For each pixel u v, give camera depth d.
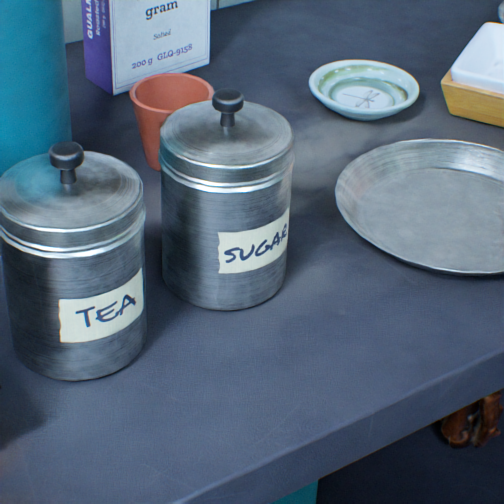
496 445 1.293
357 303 0.735
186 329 0.707
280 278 0.735
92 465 0.608
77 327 0.634
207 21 0.995
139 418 0.639
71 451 0.616
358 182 0.845
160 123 0.823
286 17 1.115
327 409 0.651
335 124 0.936
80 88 0.973
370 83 0.980
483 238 0.802
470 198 0.846
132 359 0.675
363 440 0.662
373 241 0.764
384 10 1.139
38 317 0.634
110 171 0.637
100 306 0.631
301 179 0.861
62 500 0.587
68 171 0.618
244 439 0.629
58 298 0.622
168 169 0.679
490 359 0.699
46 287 0.618
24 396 0.651
